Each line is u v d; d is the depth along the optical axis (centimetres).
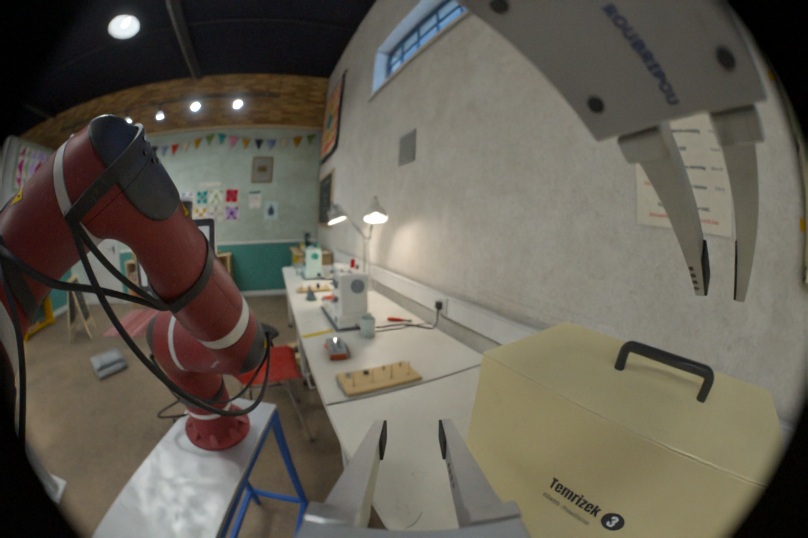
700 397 13.9
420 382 83.1
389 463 48.0
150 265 16.3
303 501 75.9
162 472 29.1
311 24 235.5
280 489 89.4
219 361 35.9
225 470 38.8
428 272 146.4
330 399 70.5
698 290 8.3
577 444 20.3
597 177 60.6
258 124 368.3
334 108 334.6
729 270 26.8
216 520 24.7
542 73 6.4
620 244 56.8
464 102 107.9
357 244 253.4
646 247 49.5
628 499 12.4
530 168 82.7
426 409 68.6
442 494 39.2
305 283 218.4
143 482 22.9
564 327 42.6
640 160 6.7
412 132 149.5
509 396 30.1
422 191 147.0
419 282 155.4
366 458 11.9
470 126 107.0
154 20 98.9
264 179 395.5
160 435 91.7
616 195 56.0
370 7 213.8
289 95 380.6
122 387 112.7
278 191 412.8
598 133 6.9
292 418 147.6
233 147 356.5
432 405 70.5
